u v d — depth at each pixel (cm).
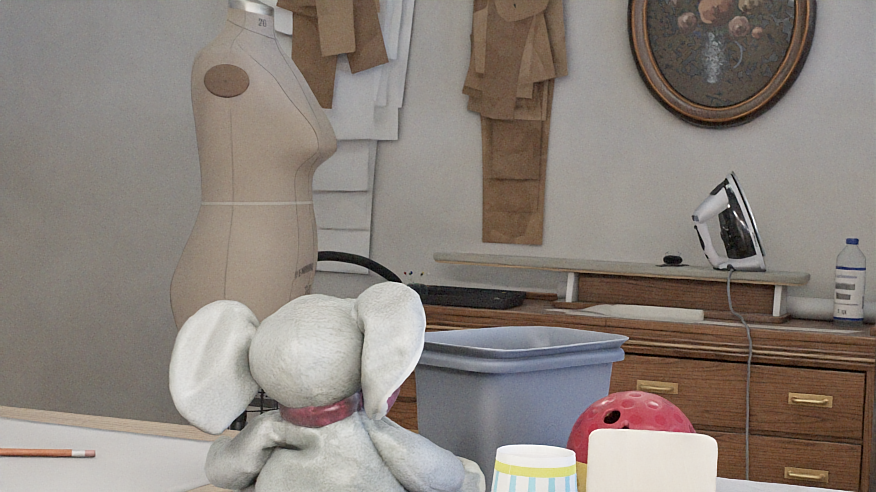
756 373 435.6
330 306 126.4
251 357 127.3
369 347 123.2
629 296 475.1
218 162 417.1
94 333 562.4
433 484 128.9
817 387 430.3
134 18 552.8
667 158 492.1
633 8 489.4
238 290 414.1
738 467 438.1
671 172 491.9
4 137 572.1
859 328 448.3
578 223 502.3
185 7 546.1
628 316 453.6
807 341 430.1
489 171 510.5
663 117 492.1
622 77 496.0
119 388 559.7
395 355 122.9
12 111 570.6
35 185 568.5
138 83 553.2
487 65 503.9
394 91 519.6
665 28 489.1
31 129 568.2
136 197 554.9
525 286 508.8
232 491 148.4
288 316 126.3
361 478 125.8
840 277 451.5
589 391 155.0
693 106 485.6
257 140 414.9
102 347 561.5
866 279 473.4
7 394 575.3
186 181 548.2
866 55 471.3
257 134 414.7
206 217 419.5
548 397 150.7
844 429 428.3
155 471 156.0
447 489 130.2
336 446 125.7
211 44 417.9
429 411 149.9
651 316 455.0
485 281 513.2
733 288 464.7
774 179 481.5
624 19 495.2
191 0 545.2
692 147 489.4
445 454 130.3
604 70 497.9
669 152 491.9
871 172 471.9
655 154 493.4
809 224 478.4
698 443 107.2
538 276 507.2
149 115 552.1
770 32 479.7
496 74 503.0
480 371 144.0
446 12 514.6
